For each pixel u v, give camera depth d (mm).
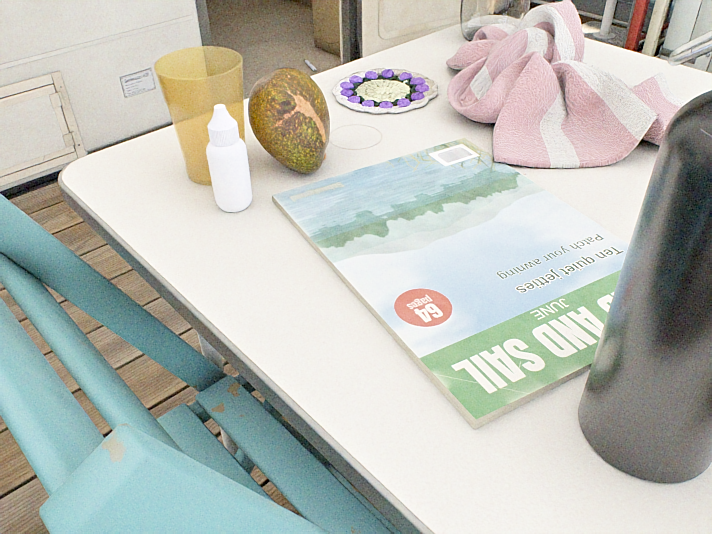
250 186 551
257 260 502
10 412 267
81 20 1861
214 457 671
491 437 370
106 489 188
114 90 2023
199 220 547
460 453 362
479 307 446
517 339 421
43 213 1868
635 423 325
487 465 355
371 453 363
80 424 303
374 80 759
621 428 334
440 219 531
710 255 256
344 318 449
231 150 518
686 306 274
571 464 355
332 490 638
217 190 541
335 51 2784
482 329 429
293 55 2798
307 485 643
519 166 607
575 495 340
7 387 278
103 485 190
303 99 564
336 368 413
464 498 340
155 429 418
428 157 613
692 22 2234
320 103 576
